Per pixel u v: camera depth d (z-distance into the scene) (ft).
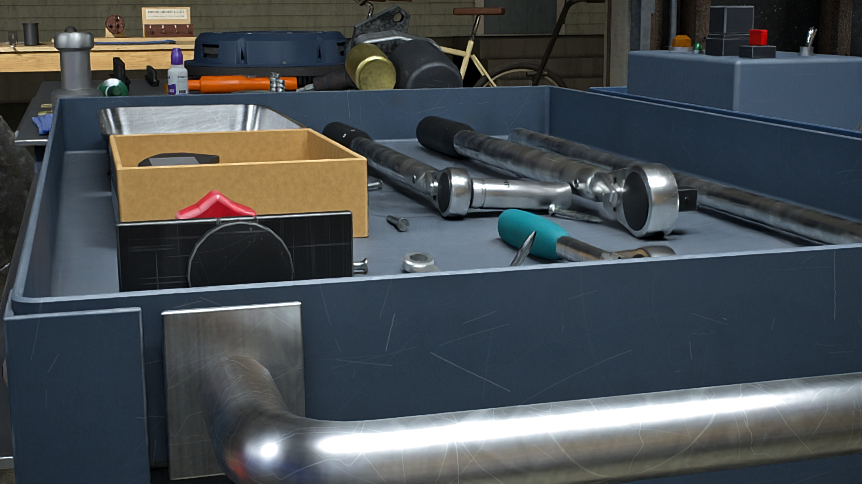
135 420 1.149
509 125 3.899
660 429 1.002
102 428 1.141
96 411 1.137
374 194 2.780
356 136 3.257
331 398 1.204
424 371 1.225
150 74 6.146
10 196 12.349
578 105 3.685
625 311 1.274
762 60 3.113
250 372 1.105
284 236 1.663
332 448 0.942
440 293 1.215
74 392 1.128
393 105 3.784
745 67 3.097
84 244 2.221
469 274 1.219
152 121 3.514
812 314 1.337
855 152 2.370
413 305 1.209
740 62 3.093
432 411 1.236
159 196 2.152
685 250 2.134
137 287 1.621
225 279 1.629
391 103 3.781
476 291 1.225
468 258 2.079
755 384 1.055
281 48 5.847
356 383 1.208
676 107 3.081
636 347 1.285
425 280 1.208
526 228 2.075
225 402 1.042
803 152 2.542
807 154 2.528
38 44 18.216
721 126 2.864
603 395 1.285
